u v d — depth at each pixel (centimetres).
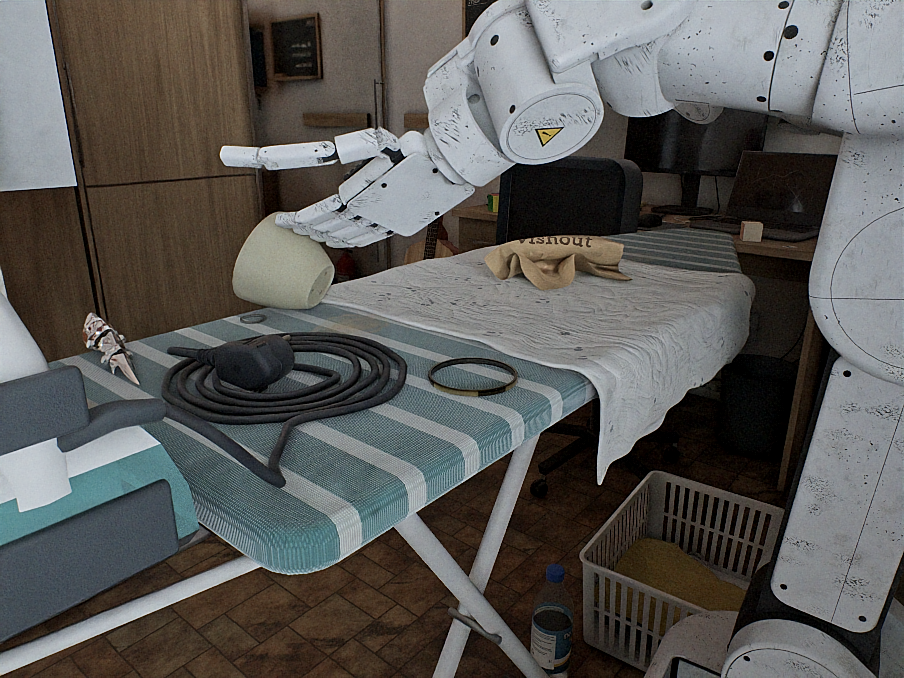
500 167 50.0
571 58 41.6
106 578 27.7
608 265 81.1
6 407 23.5
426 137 51.0
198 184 283.8
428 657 139.7
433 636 145.3
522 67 44.8
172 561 169.4
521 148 48.2
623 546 158.2
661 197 268.6
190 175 280.2
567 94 44.2
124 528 27.9
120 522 27.7
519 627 147.9
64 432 25.2
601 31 41.1
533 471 212.3
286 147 49.0
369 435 41.8
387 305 68.9
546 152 49.3
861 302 50.2
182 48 266.8
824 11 37.8
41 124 144.7
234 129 291.3
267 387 48.9
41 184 147.1
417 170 51.2
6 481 24.7
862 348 51.0
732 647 66.8
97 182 252.5
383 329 62.3
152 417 28.2
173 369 51.0
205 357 49.0
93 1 239.0
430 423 43.4
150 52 257.7
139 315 275.7
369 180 52.2
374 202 53.6
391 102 350.6
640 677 134.9
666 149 245.3
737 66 40.7
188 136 276.1
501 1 46.9
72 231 246.0
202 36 272.0
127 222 264.2
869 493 58.4
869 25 36.0
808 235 194.6
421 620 149.9
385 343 58.5
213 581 33.2
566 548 174.8
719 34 40.4
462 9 306.4
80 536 26.5
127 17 248.8
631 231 162.0
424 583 161.7
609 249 76.9
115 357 51.5
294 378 50.8
